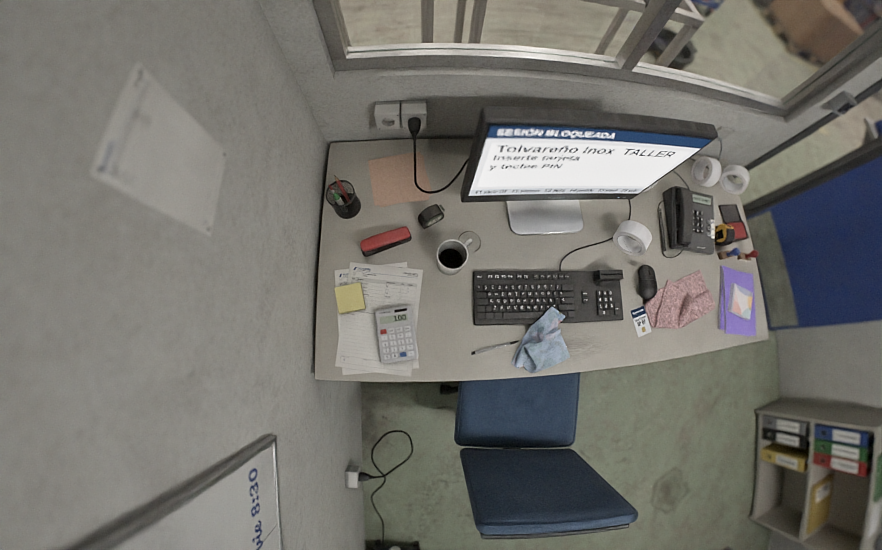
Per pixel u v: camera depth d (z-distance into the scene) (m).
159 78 0.289
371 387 1.467
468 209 0.905
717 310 0.804
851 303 0.886
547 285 0.820
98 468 0.189
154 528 0.219
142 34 0.247
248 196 0.528
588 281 0.826
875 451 0.534
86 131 0.204
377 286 0.850
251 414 0.494
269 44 0.556
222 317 0.441
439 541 1.250
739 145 0.881
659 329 0.799
